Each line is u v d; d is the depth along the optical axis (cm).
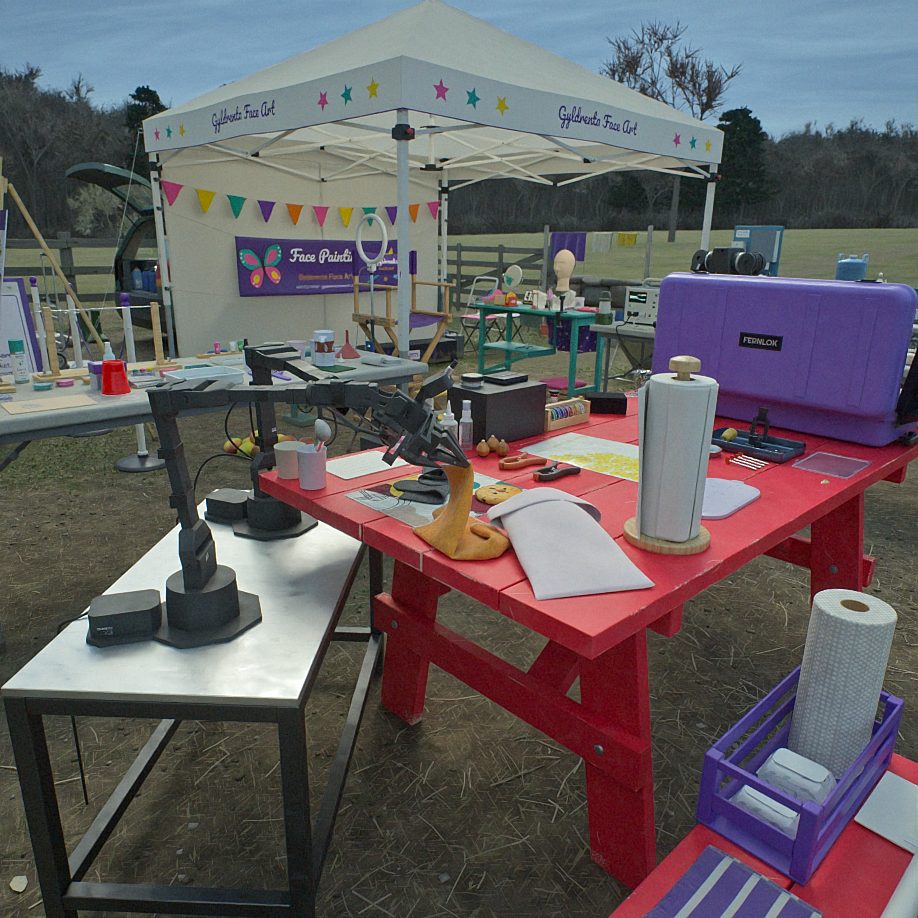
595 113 429.9
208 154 578.0
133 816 162.1
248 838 156.8
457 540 123.1
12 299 452.3
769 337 200.8
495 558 122.7
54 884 125.5
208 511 183.2
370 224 690.1
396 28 467.2
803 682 116.2
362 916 139.4
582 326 580.0
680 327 220.0
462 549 124.0
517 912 140.9
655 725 195.9
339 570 156.3
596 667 141.5
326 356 295.5
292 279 647.5
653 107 509.3
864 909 93.2
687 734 193.0
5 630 236.0
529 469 170.6
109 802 147.5
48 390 243.7
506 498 147.0
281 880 146.4
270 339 653.2
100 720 193.6
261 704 113.3
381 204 703.1
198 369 265.4
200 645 126.6
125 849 153.4
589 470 170.8
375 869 149.8
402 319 366.4
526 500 129.9
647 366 715.3
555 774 177.5
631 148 461.4
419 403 124.5
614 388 645.8
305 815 120.1
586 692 144.7
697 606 261.1
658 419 122.6
